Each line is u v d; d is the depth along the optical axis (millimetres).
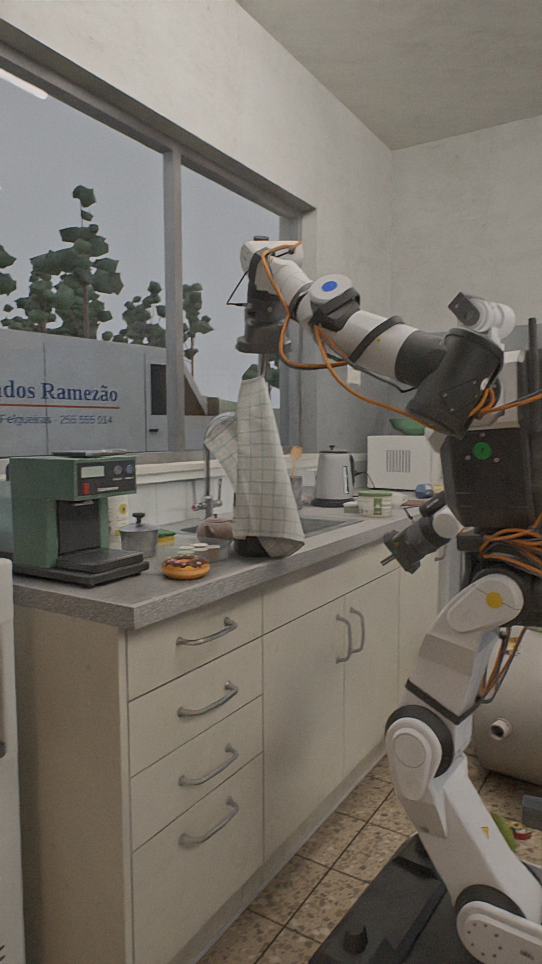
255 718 1544
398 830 1976
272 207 2780
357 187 3259
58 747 1258
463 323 1179
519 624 1183
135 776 1202
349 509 2384
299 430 3009
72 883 1265
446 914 1406
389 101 3062
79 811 1238
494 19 2451
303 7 2376
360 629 2047
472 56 2694
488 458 1114
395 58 2706
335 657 1901
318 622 1801
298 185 2768
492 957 1187
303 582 1719
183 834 1324
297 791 1736
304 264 2967
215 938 1549
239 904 1636
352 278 3251
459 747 1277
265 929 1588
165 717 1267
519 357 1071
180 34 2100
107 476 1317
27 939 1355
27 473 1320
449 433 1020
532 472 1092
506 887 1221
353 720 2028
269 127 2562
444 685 1258
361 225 3316
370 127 3325
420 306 3588
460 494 1159
